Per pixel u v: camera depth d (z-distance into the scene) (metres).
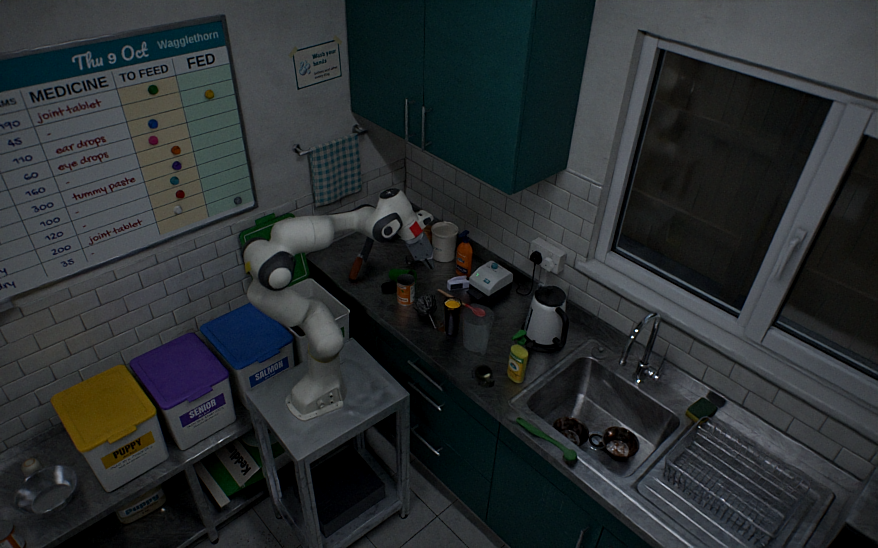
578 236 2.366
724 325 2.109
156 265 2.319
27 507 2.086
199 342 2.385
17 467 2.227
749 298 1.999
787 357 1.961
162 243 2.278
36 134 1.826
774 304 1.920
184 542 2.531
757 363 1.998
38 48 1.727
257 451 2.727
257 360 2.328
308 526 2.316
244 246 1.875
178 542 2.529
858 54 1.478
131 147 2.037
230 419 2.398
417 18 2.077
